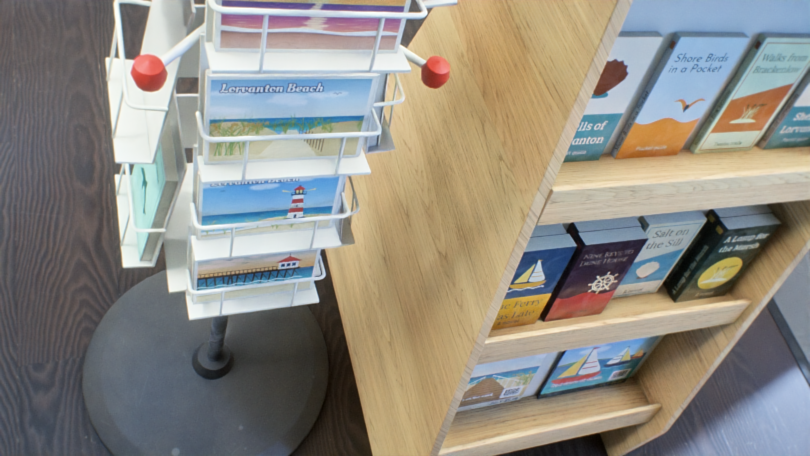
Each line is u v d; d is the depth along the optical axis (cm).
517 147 86.0
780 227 116.0
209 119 65.2
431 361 115.7
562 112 77.1
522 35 83.2
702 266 115.8
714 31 85.3
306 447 145.4
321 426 148.4
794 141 105.0
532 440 136.3
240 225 77.1
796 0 85.9
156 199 84.8
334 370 155.4
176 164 82.3
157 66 57.3
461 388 108.2
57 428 135.1
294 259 92.2
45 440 133.5
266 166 70.7
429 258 113.1
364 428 150.6
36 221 155.1
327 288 165.3
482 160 94.4
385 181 128.8
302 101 66.9
